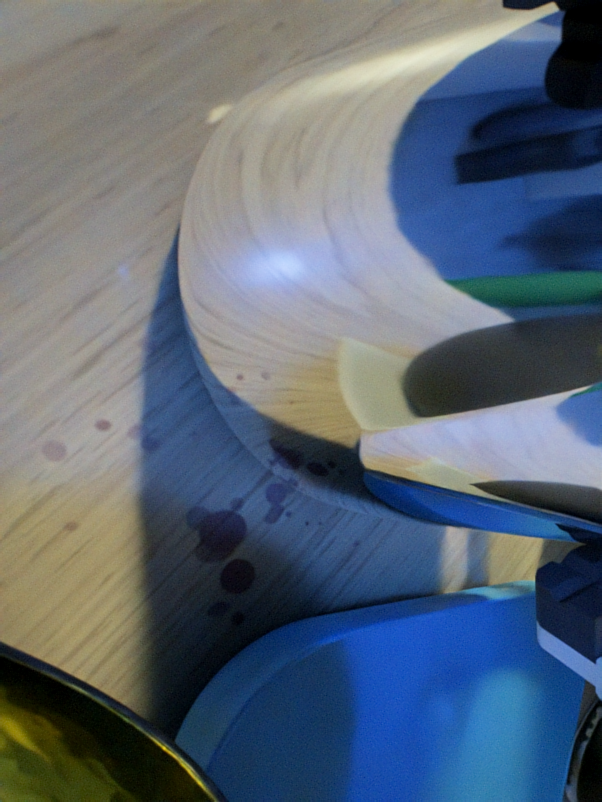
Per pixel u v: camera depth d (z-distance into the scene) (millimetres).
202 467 133
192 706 138
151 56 107
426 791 230
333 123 85
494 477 82
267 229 92
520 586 210
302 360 96
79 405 113
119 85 104
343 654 178
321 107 88
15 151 97
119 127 106
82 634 124
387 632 190
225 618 148
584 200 65
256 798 167
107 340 113
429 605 173
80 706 74
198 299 106
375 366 88
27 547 112
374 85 83
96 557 122
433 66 77
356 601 179
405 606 173
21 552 112
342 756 189
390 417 92
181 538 134
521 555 240
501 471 81
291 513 154
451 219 74
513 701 264
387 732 203
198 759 127
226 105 118
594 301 67
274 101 96
